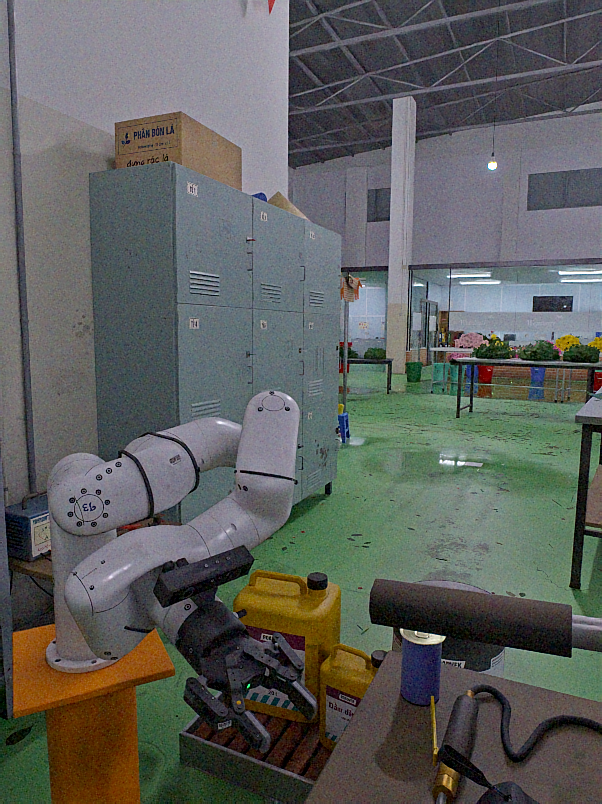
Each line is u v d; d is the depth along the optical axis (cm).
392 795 59.5
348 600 241.0
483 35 1323.2
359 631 216.1
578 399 979.0
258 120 355.1
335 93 1491.5
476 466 483.6
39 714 166.9
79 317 233.9
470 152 1919.5
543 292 1870.8
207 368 243.4
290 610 151.1
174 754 151.9
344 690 138.3
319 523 337.3
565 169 1803.2
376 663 137.2
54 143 216.8
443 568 274.4
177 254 219.8
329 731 142.2
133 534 70.9
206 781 142.8
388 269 1527.9
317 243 341.3
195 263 230.8
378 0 1163.3
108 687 78.9
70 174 224.8
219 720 56.7
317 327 349.3
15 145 199.1
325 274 355.6
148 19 259.1
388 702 74.7
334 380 381.2
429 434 632.2
